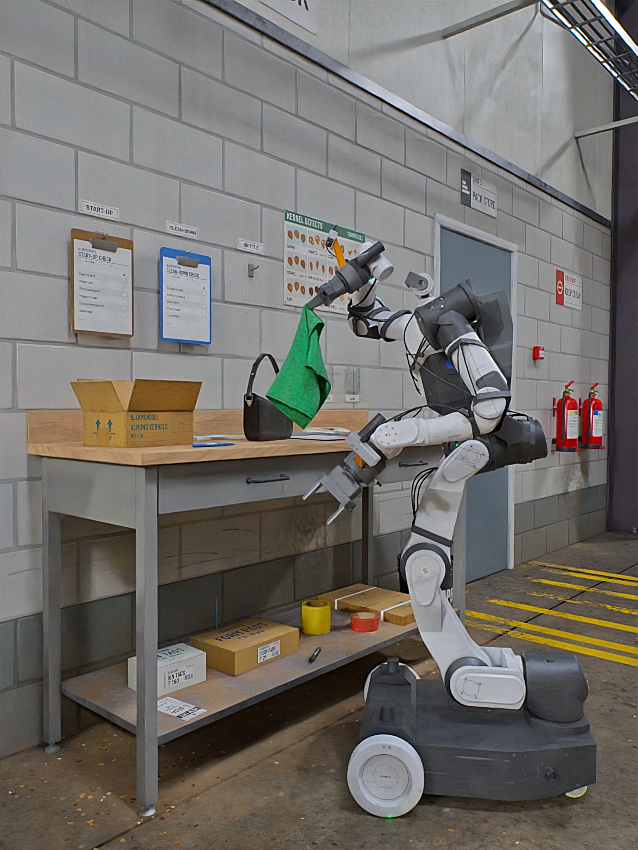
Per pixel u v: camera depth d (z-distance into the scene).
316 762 2.084
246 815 1.813
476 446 1.938
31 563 2.143
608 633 3.288
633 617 3.541
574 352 5.352
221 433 2.683
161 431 2.017
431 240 3.799
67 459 2.020
